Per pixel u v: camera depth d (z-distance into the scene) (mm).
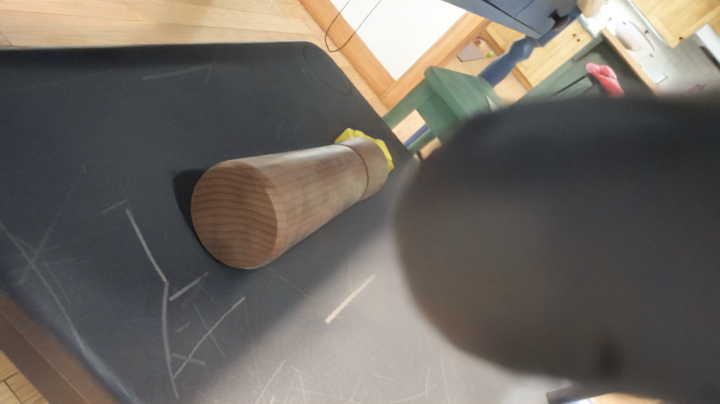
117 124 256
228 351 222
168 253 230
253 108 360
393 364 300
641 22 5606
